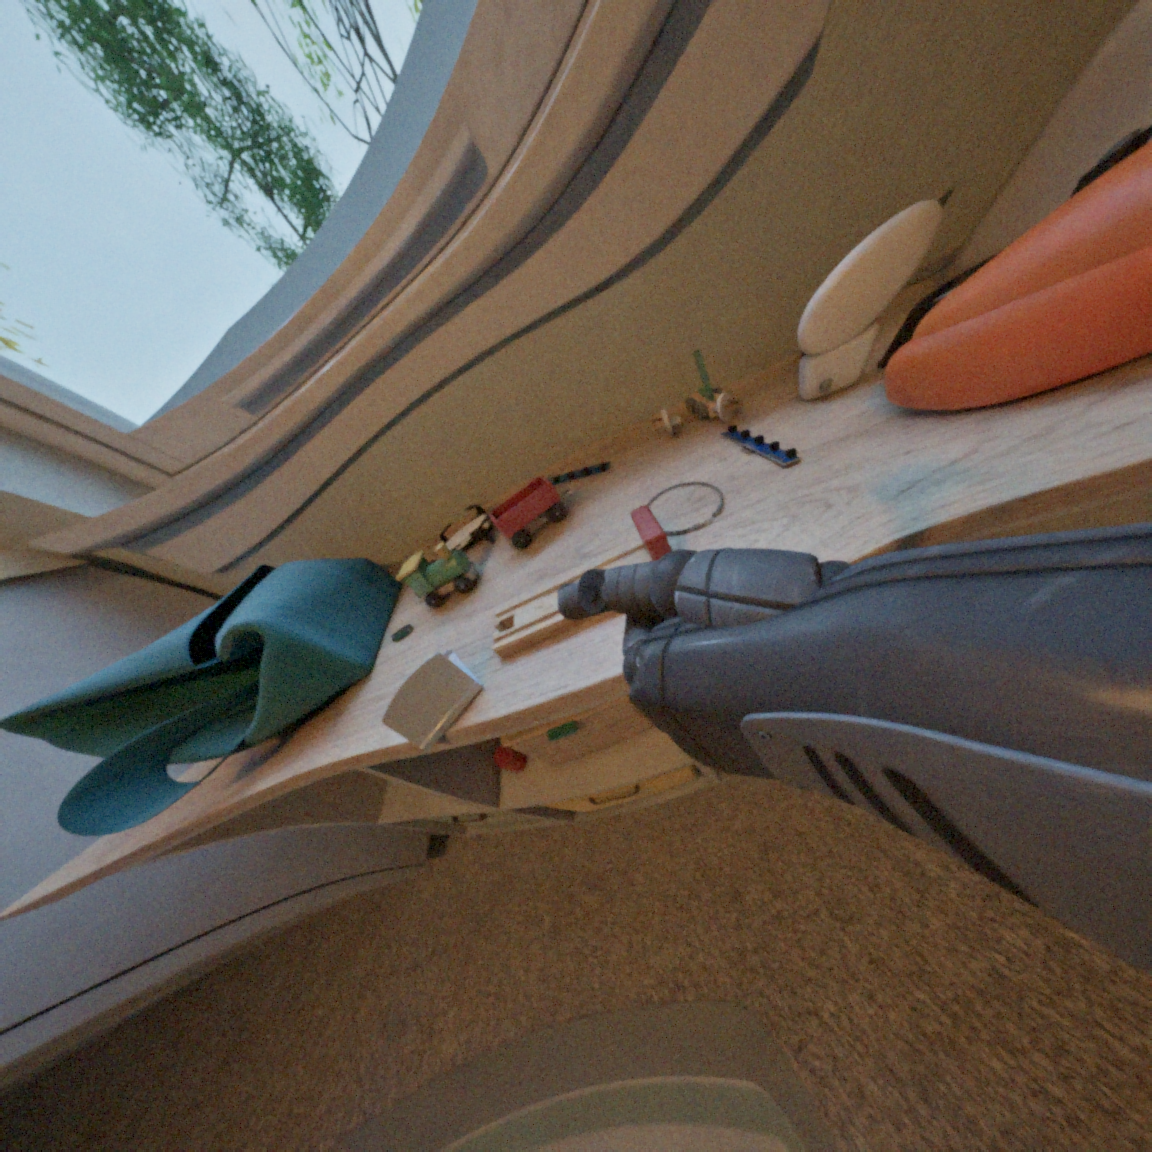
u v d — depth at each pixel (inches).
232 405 15.90
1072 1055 14.17
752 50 10.20
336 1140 21.83
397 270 13.63
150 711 12.48
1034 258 6.00
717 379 16.06
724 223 11.90
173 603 19.23
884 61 11.24
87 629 17.28
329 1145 21.92
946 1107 14.20
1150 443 5.31
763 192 11.74
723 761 2.75
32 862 15.08
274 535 18.38
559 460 18.73
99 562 18.73
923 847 16.47
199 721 11.99
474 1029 20.32
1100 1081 13.99
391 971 24.56
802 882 17.01
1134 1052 14.10
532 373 15.09
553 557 11.60
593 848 23.57
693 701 2.42
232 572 19.86
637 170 10.58
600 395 16.36
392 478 17.62
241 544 18.00
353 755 9.57
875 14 10.85
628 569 3.55
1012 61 12.06
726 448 11.21
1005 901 15.47
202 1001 32.37
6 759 15.35
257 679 12.73
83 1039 23.76
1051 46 12.18
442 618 12.58
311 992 27.15
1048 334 5.91
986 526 5.75
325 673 11.42
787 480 8.57
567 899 21.46
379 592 15.38
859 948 15.63
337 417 14.15
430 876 27.52
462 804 18.44
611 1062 16.95
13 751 15.45
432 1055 20.91
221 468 14.36
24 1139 33.79
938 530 5.64
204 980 33.67
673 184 10.87
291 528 18.25
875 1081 14.61
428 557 18.00
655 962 17.72
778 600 2.02
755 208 11.89
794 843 17.99
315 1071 24.14
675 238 11.87
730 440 11.47
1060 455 5.61
